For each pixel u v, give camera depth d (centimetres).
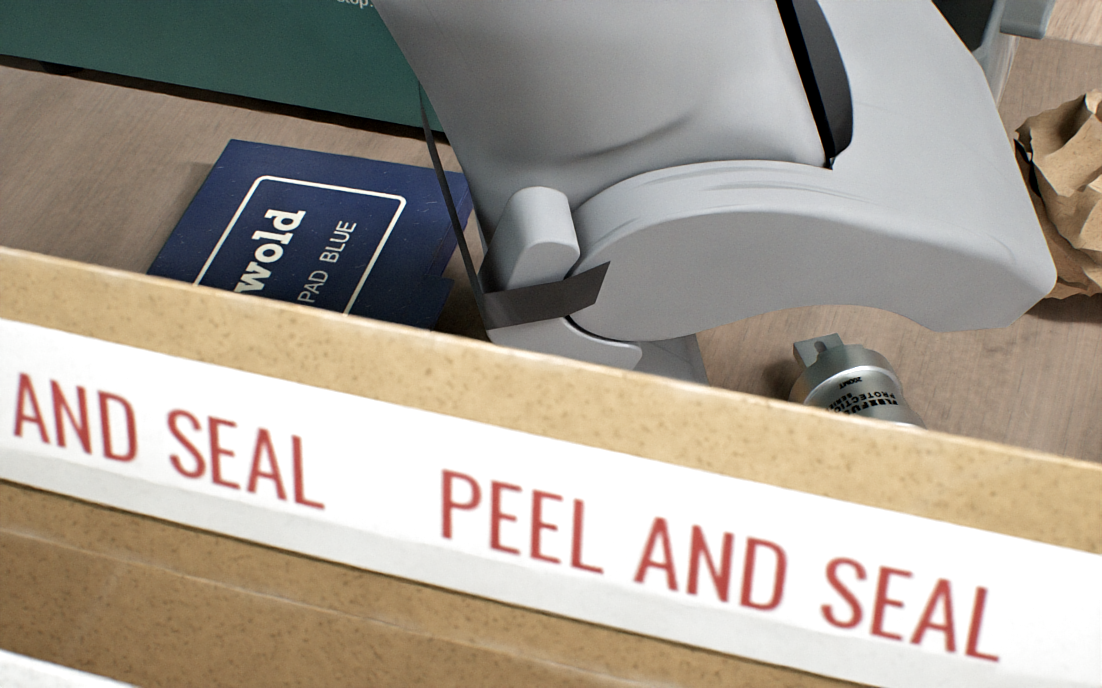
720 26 37.8
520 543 18.3
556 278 40.2
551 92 37.0
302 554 19.2
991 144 46.3
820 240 40.9
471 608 18.9
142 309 18.4
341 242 63.0
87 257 65.6
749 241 40.5
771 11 39.8
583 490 17.8
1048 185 59.0
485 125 38.6
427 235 63.1
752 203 39.6
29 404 19.3
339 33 66.8
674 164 40.0
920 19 46.2
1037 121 60.8
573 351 42.6
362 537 18.8
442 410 17.9
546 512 18.1
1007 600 17.1
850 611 17.6
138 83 71.9
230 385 18.5
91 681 15.2
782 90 39.8
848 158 41.4
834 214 40.4
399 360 17.8
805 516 17.3
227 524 19.3
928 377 60.6
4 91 71.9
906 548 17.1
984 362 60.9
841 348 57.4
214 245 63.1
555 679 19.0
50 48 71.3
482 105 37.9
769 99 39.5
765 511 17.4
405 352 17.8
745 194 39.7
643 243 39.8
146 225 66.6
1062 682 17.3
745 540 17.6
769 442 17.1
